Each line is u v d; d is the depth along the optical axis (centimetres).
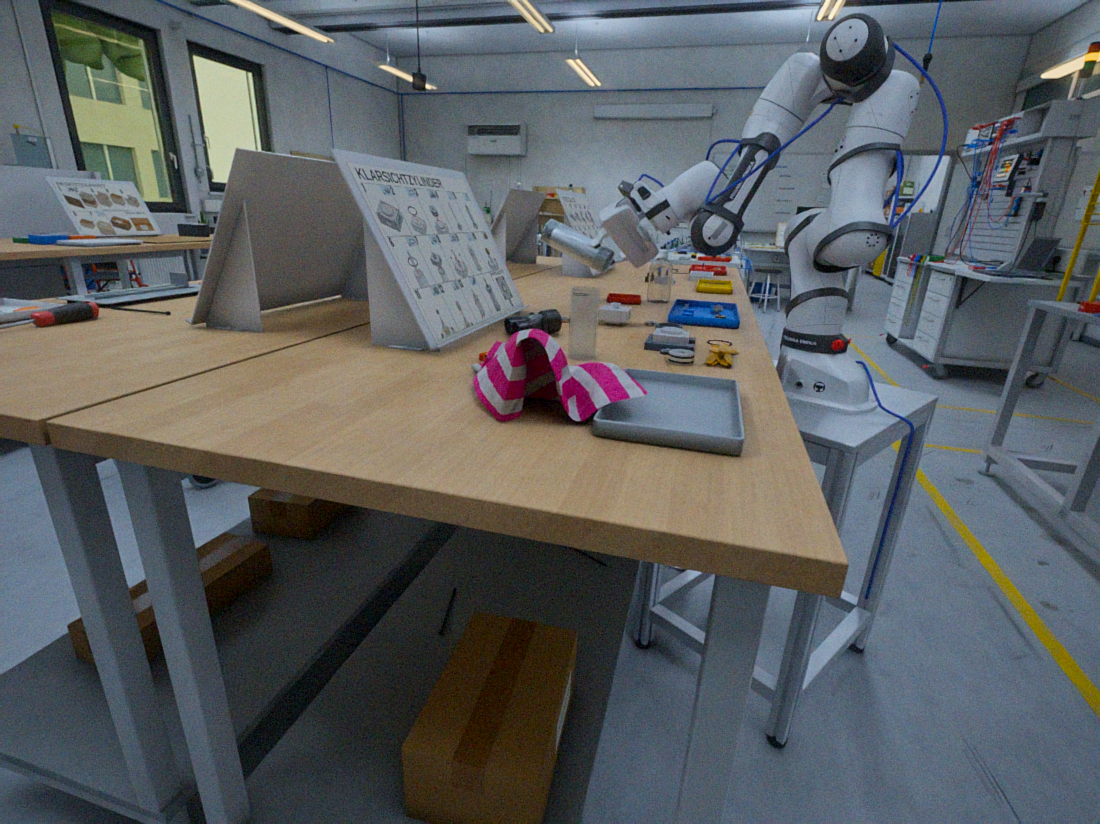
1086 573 187.7
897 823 107.0
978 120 804.9
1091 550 201.4
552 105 955.6
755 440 58.8
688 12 616.3
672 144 923.8
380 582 135.1
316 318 112.3
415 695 104.2
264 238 102.0
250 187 92.0
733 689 47.6
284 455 51.1
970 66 788.5
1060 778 117.0
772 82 114.6
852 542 200.6
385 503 47.8
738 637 45.8
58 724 95.8
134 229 311.8
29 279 289.3
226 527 195.1
